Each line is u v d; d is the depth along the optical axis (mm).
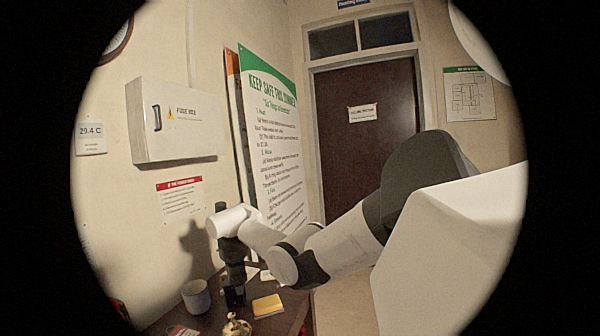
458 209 84
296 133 1594
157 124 547
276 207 1179
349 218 285
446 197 101
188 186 754
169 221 666
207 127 738
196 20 790
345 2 1679
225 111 980
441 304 58
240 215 550
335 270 303
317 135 2090
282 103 1371
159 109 522
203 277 789
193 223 768
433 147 195
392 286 89
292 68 1917
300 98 1966
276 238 429
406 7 1576
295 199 1481
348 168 2060
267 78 1183
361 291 1630
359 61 1822
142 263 559
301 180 1636
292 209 1409
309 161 2027
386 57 1747
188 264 726
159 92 551
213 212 875
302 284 328
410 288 77
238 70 1032
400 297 79
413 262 86
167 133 579
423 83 1580
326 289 1710
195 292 651
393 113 1843
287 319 562
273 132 1217
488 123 1449
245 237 470
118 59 498
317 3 1768
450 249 69
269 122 1174
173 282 655
